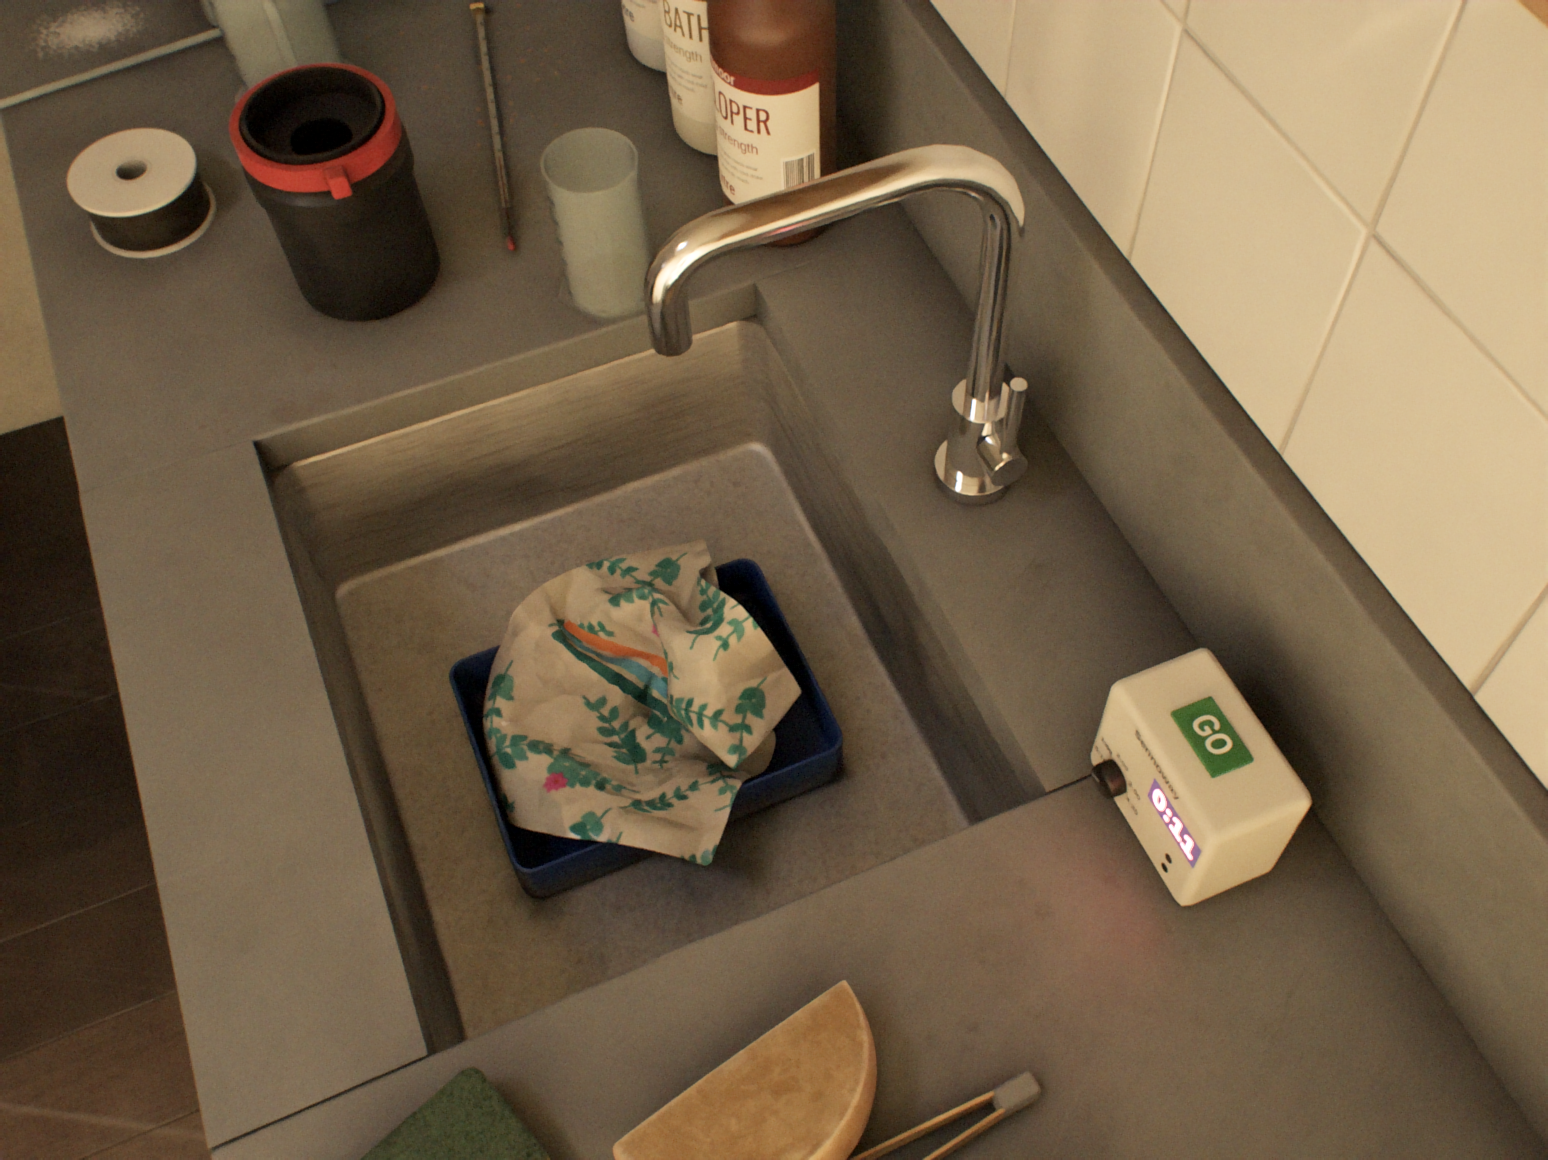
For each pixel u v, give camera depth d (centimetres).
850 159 113.8
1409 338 64.2
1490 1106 74.5
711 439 118.9
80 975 172.6
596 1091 75.6
